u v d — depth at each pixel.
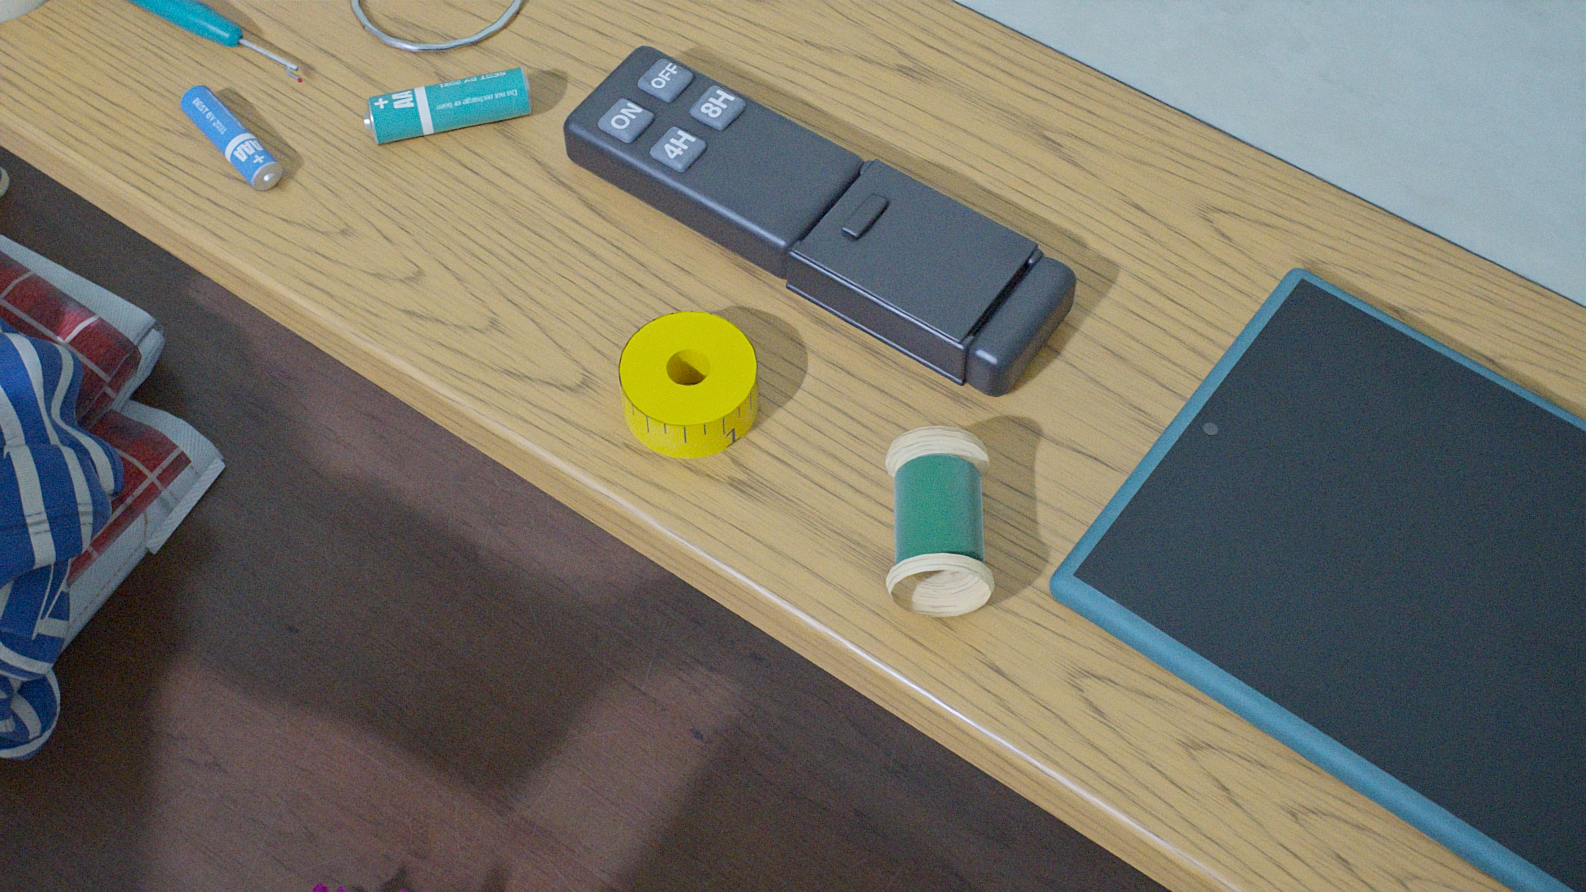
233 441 1.115
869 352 0.604
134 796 0.999
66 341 1.071
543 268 0.625
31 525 0.943
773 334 0.608
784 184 0.616
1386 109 0.606
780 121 0.630
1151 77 0.656
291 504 1.091
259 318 1.162
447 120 0.648
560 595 1.056
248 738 1.015
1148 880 0.962
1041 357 0.601
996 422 0.589
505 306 0.617
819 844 0.977
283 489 1.097
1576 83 0.558
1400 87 0.597
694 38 0.677
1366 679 0.530
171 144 0.657
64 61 0.679
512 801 0.993
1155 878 0.529
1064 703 0.539
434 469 1.102
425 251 0.630
